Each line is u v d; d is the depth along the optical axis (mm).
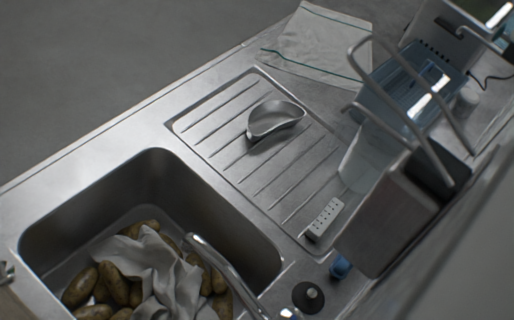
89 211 1137
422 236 714
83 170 1095
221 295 1190
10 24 2503
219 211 1175
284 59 1450
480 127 1508
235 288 891
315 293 1041
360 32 1613
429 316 320
